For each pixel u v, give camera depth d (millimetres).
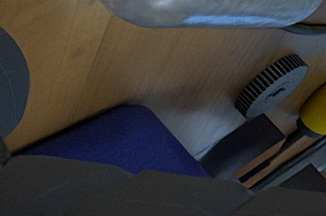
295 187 529
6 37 76
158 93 390
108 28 298
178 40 352
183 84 403
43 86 302
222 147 537
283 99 565
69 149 339
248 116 497
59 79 306
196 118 466
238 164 532
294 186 529
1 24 247
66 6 265
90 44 299
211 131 510
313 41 494
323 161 836
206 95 442
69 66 303
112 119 356
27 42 267
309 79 567
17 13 248
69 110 337
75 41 290
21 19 253
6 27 251
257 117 552
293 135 677
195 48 373
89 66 315
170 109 422
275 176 757
